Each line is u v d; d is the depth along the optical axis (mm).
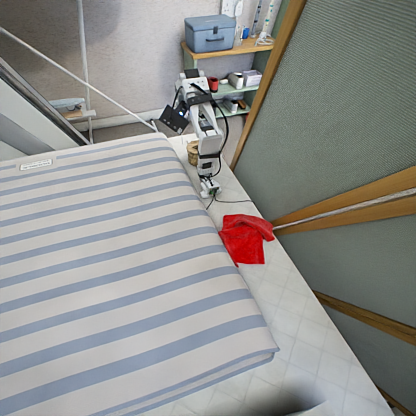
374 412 303
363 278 354
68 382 261
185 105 336
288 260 430
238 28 951
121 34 914
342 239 328
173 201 415
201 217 396
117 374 265
